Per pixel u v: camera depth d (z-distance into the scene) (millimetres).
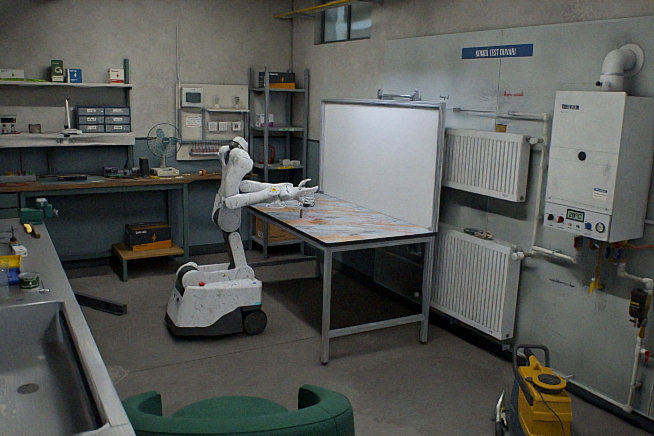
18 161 5116
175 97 5702
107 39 5290
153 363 3663
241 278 4182
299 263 5959
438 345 4078
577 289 3337
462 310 3983
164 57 5575
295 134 6286
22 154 5121
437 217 3908
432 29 4270
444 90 4186
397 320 3932
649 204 2921
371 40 4946
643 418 3042
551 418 2684
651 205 2912
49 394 1790
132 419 1817
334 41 5614
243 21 5891
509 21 3640
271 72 5824
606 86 2880
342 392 3388
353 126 4781
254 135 6190
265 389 3393
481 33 3830
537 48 3450
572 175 2963
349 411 2010
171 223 5853
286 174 6429
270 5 5999
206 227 6120
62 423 1636
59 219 5382
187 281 4004
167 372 3553
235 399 2446
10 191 4579
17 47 4938
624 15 2970
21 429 1595
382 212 4495
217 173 5954
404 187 4221
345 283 5372
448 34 4103
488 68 3803
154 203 5799
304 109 5959
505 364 3806
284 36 6141
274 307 4710
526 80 3542
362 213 4472
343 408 1995
